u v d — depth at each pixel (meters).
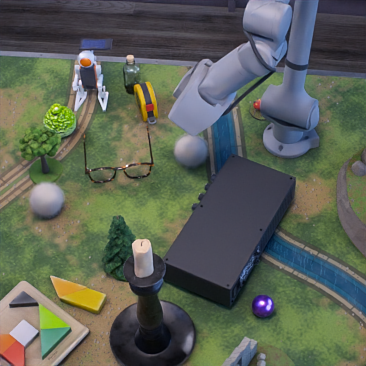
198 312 1.849
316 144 2.087
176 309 1.846
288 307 1.848
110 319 1.847
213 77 1.784
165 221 1.988
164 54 3.593
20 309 1.847
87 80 2.154
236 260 1.829
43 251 1.953
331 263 1.906
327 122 2.139
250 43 1.683
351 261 1.907
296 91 1.981
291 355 1.783
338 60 3.539
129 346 1.807
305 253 1.924
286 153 2.073
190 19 3.709
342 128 2.126
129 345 1.809
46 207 1.967
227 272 1.813
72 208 2.018
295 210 1.991
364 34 3.622
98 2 3.795
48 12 3.772
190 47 3.611
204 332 1.822
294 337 1.806
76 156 2.107
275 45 1.682
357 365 1.763
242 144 2.109
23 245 1.964
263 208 1.903
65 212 2.012
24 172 2.084
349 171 1.993
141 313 1.715
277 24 1.638
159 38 3.649
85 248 1.953
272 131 2.099
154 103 2.131
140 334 1.781
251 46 1.682
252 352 1.759
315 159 2.074
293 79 1.963
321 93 2.195
